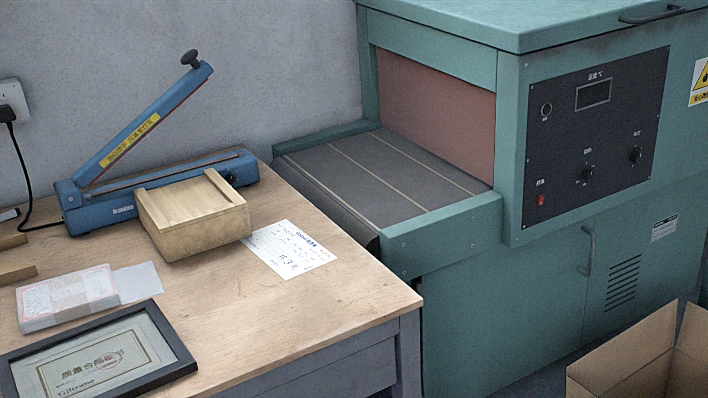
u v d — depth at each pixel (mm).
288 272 1233
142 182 1447
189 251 1296
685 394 1834
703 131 1664
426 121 1641
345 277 1209
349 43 1829
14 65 1446
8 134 1492
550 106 1362
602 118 1456
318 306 1140
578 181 1495
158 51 1585
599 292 1849
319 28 1768
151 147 1664
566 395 1573
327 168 1649
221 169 1492
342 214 1456
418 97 1641
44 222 1457
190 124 1692
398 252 1350
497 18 1344
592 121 1443
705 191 1923
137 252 1326
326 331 1082
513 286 1645
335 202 1499
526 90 1314
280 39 1726
